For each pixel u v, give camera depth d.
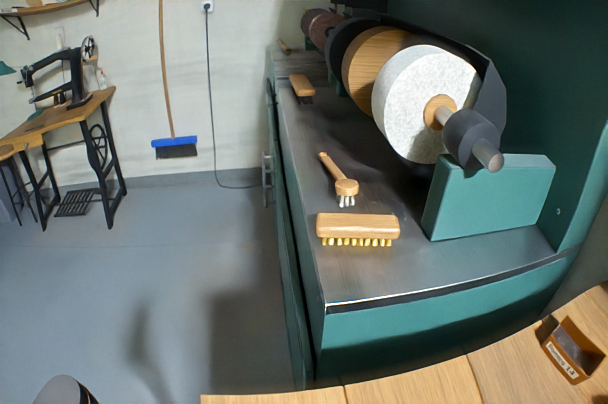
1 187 1.582
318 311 0.428
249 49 1.736
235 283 1.512
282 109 0.869
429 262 0.419
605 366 0.243
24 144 1.246
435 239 0.448
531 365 0.265
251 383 1.107
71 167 1.926
